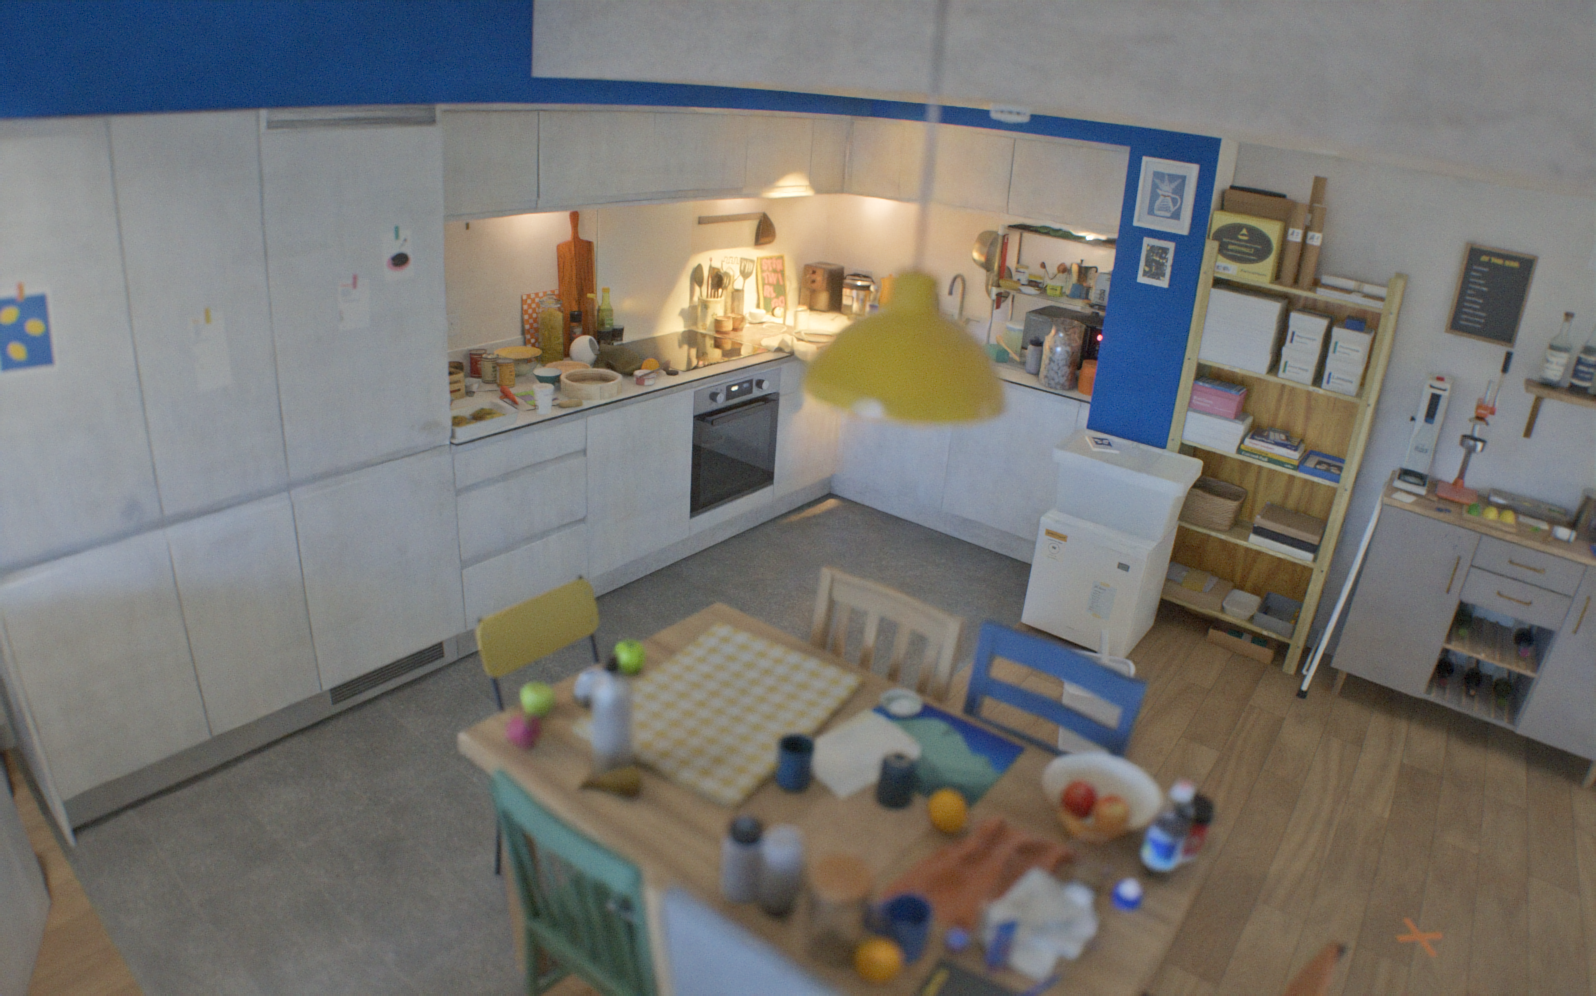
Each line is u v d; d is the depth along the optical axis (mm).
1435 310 3387
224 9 2140
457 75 2732
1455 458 3469
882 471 5011
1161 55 1777
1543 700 3081
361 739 3084
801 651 2424
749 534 4806
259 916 2327
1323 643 3538
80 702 2382
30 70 1848
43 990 2004
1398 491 3385
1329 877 2694
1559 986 2270
